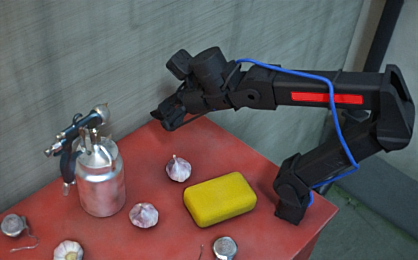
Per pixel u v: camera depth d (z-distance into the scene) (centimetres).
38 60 86.8
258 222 104.7
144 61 110.3
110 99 108.4
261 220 105.2
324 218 107.0
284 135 204.5
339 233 232.1
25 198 103.0
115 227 100.3
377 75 79.5
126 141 118.3
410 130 78.8
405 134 78.0
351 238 230.5
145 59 110.2
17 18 78.3
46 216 100.3
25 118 91.8
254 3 132.1
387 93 74.8
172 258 96.4
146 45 107.9
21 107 89.5
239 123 165.3
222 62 88.9
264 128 184.1
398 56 194.5
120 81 107.7
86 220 100.7
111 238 98.2
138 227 100.9
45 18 82.9
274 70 86.9
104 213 100.6
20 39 81.1
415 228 229.8
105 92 105.9
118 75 106.1
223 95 90.1
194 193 102.4
